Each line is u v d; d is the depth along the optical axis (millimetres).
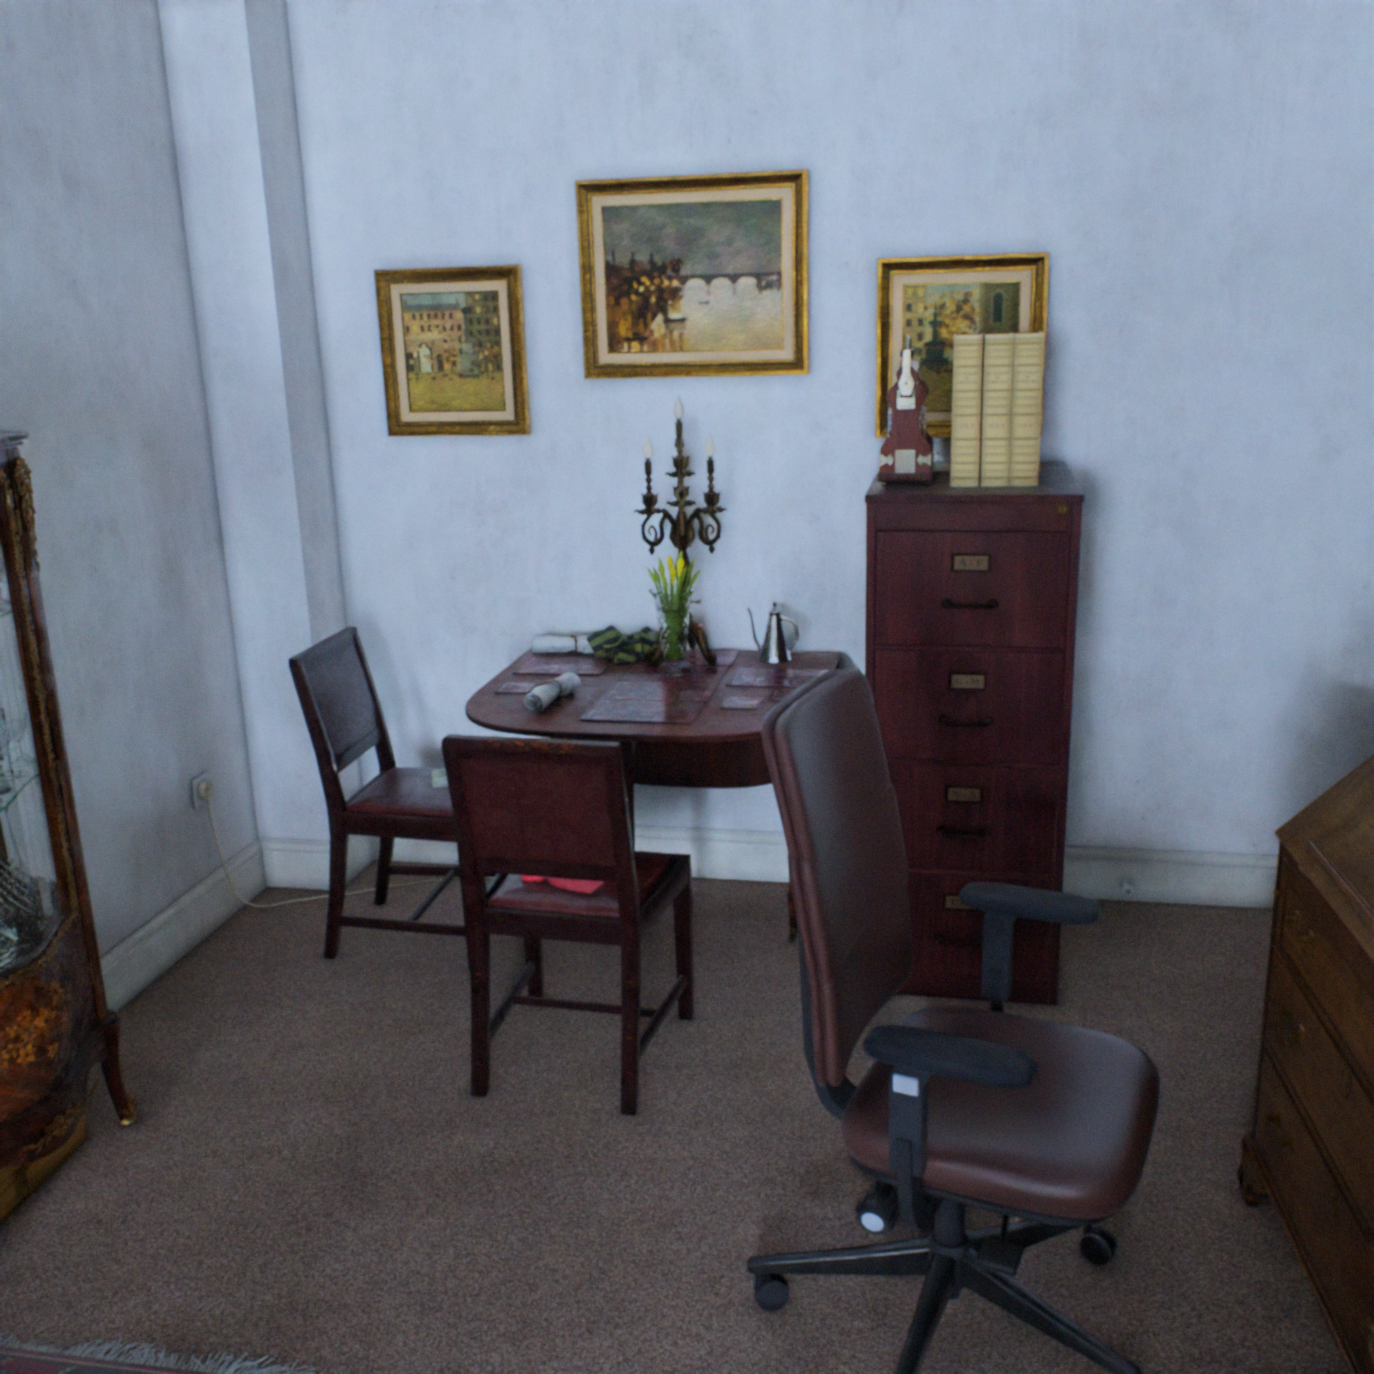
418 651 4385
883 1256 2412
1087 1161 2057
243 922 4153
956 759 3398
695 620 4173
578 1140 3010
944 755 3401
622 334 3964
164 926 3851
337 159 4007
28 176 3238
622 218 3874
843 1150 2946
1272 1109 2594
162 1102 3205
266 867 4396
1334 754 3904
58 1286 2600
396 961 3872
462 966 3831
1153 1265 2569
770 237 3809
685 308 3908
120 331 3606
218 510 4104
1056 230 3675
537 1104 3151
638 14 3736
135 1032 3526
